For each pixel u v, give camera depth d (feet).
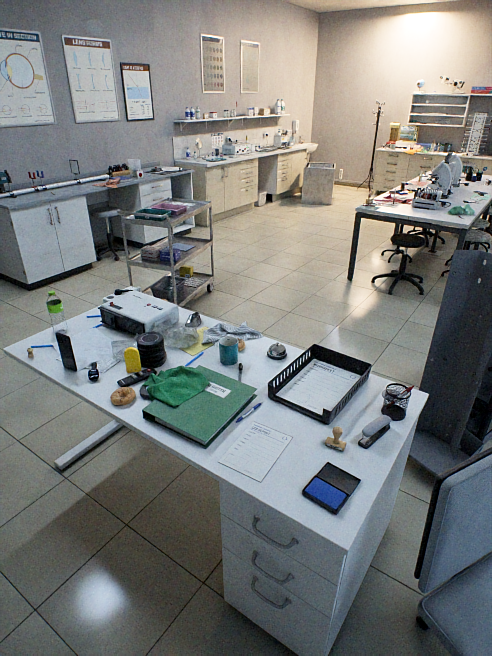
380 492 4.189
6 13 12.343
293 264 15.797
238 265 15.680
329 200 24.179
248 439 4.388
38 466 7.208
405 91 25.027
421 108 24.894
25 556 5.784
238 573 4.692
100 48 15.071
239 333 6.275
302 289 13.795
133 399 4.918
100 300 13.010
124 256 16.511
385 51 24.766
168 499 6.643
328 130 28.626
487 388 6.797
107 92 15.818
